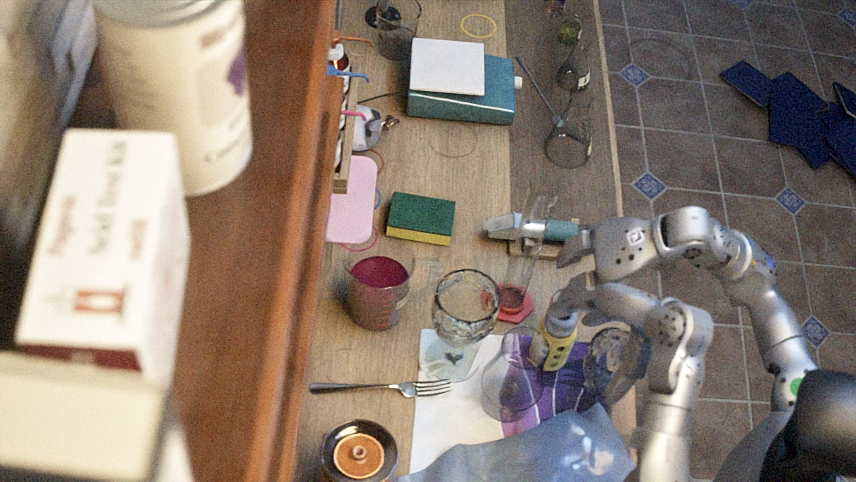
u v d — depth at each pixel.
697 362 1.022
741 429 2.278
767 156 2.783
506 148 1.702
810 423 0.933
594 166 1.665
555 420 1.354
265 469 0.651
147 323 0.597
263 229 0.765
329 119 1.217
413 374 1.460
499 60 1.769
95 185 0.645
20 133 0.746
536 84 1.788
